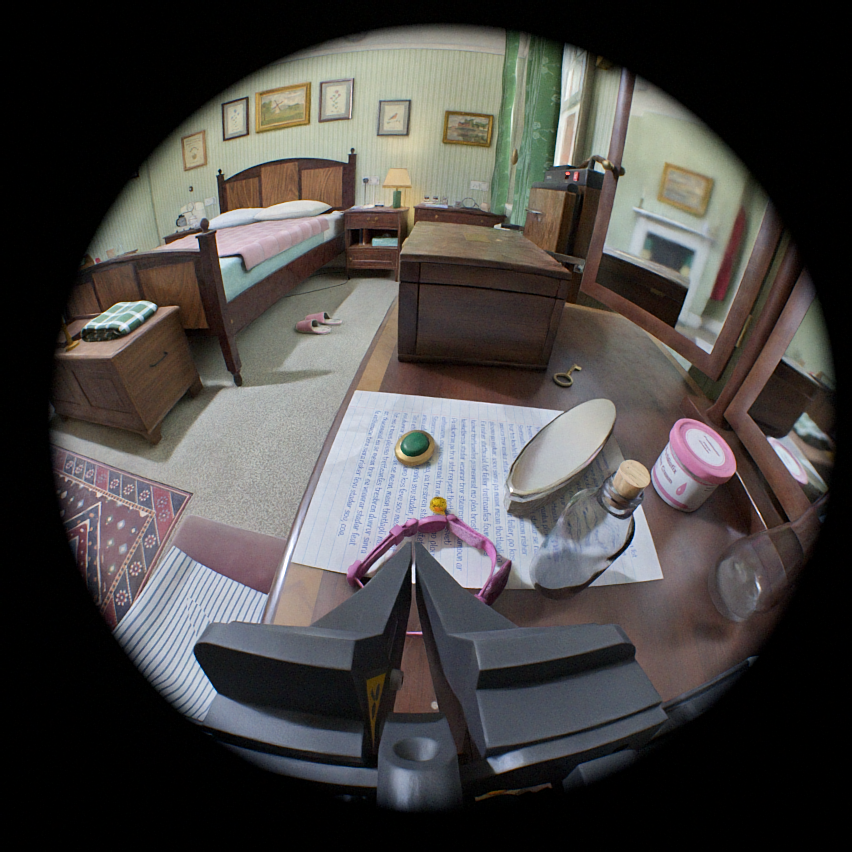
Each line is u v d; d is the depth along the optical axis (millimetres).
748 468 240
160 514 898
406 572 91
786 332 180
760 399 216
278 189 2526
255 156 2311
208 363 1677
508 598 176
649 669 133
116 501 880
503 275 297
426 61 1764
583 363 398
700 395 379
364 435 269
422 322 330
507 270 295
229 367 1431
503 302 316
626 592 176
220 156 2244
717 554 192
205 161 2227
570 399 334
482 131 2216
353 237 2728
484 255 301
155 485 986
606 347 446
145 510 892
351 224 2485
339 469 239
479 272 296
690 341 311
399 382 330
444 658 62
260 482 1102
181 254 1035
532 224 884
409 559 100
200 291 1171
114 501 877
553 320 328
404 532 195
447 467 250
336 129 2213
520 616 167
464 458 259
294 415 1396
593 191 565
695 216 250
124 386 925
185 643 308
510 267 292
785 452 180
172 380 1232
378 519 211
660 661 136
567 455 226
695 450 211
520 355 356
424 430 279
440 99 2028
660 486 238
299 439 1290
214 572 413
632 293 373
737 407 244
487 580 168
